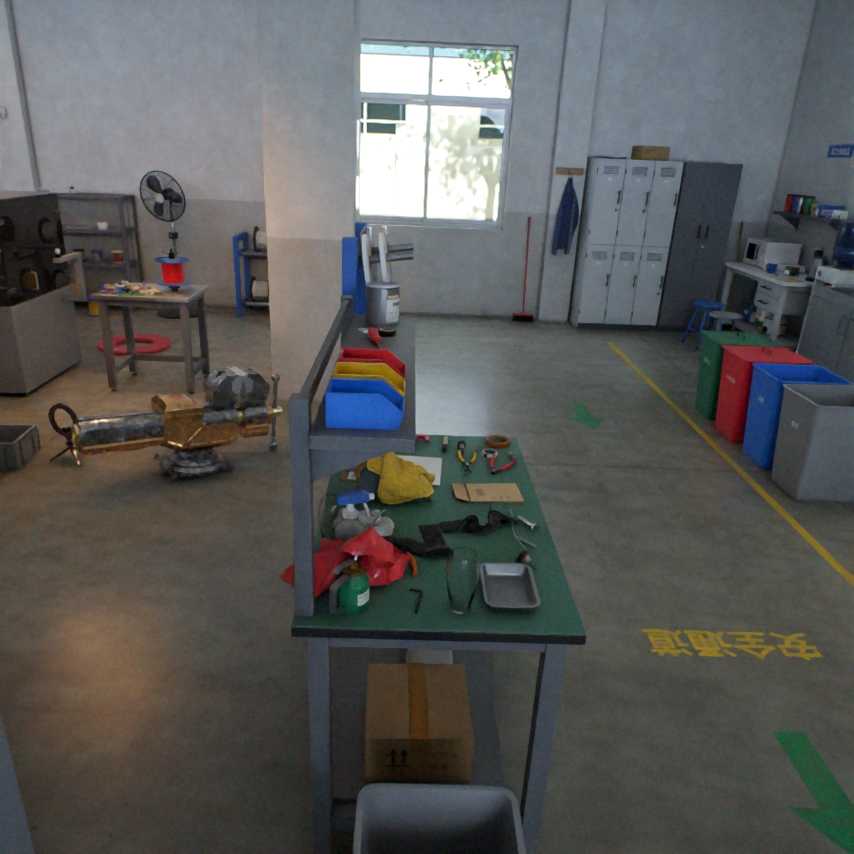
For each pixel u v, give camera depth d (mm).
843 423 3778
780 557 3412
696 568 3289
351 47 4317
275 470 4097
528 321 8013
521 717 2371
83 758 2142
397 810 1591
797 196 7027
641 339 7481
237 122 7416
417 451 2447
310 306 4926
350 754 1963
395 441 1384
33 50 7148
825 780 2176
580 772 2168
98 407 4939
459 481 2237
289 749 2205
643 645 2749
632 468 4330
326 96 4419
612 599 3029
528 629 1550
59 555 3174
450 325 7731
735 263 7502
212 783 2077
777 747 2293
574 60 7111
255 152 7530
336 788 1856
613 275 7609
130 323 5489
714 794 2112
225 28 7085
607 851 1924
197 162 7564
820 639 2829
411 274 8035
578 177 7537
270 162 4565
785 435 4067
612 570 3243
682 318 7795
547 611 1615
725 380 4851
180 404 3822
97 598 2889
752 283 8103
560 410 5272
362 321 2310
